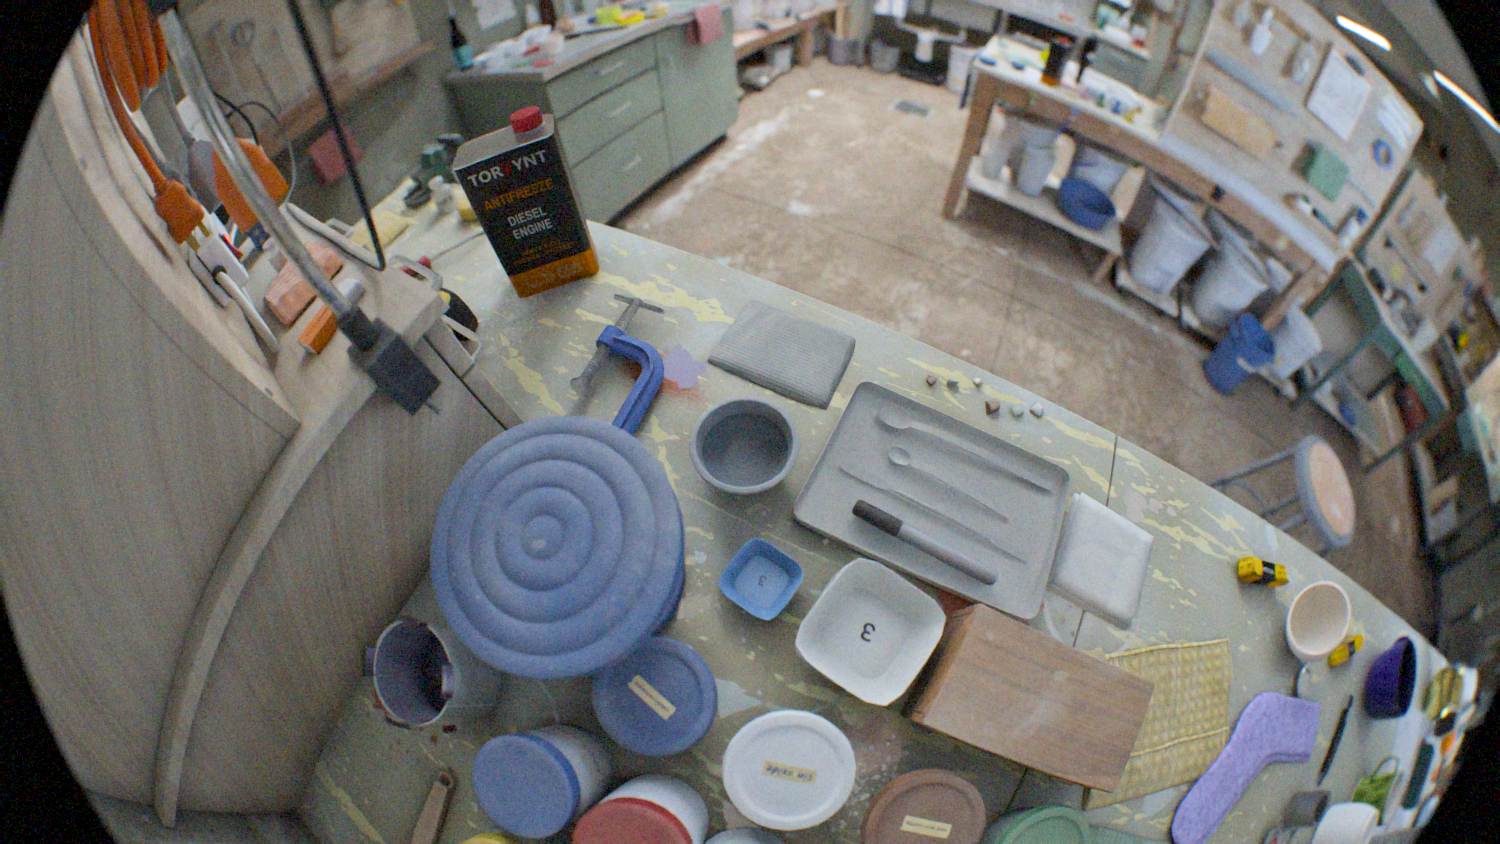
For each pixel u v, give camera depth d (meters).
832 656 0.310
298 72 0.788
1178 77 2.088
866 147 2.397
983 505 0.383
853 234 1.964
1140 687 0.238
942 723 0.245
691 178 2.218
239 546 0.158
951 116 2.709
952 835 0.211
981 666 0.263
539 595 0.251
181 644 0.112
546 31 1.403
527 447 0.303
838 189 2.153
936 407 0.437
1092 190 1.764
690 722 0.261
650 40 1.505
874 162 2.306
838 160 2.308
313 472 0.218
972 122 1.605
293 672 0.212
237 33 0.471
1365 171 0.558
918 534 0.353
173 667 0.100
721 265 0.540
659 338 0.483
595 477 0.292
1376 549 0.984
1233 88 0.816
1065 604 0.333
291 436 0.196
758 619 0.340
